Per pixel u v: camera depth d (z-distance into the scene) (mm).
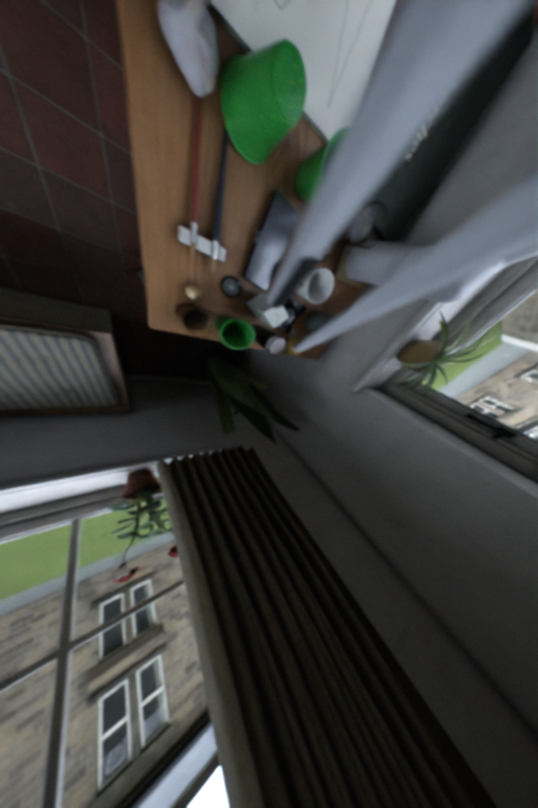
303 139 296
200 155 266
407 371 681
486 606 501
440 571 574
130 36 192
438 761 337
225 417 841
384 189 385
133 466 649
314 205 51
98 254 686
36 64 426
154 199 278
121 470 636
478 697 486
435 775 333
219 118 250
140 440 766
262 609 414
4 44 401
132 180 597
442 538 556
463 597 538
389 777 306
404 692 428
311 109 271
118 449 701
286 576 478
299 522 664
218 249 346
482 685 508
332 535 716
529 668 456
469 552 511
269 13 208
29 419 677
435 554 578
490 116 375
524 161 354
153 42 199
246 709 314
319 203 50
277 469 897
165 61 208
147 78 211
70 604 471
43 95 454
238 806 257
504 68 321
